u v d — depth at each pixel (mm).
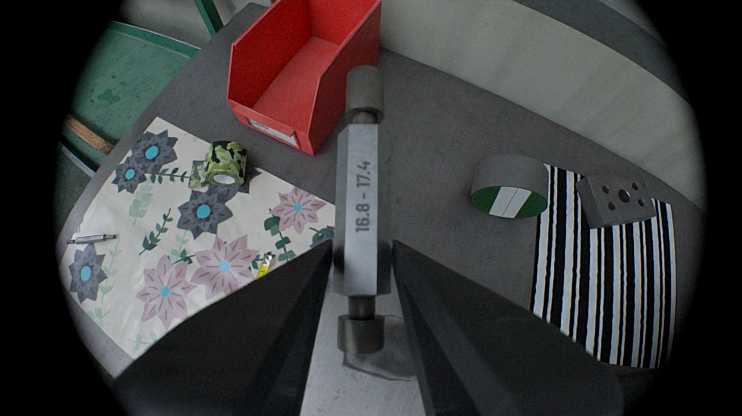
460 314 58
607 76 407
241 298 59
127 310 365
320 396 350
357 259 99
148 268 386
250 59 429
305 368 74
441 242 430
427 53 539
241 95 449
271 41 453
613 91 422
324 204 439
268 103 492
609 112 457
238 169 407
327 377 359
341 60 400
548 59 436
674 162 458
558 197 467
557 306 405
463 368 51
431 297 67
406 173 466
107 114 638
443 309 60
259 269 391
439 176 468
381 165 109
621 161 504
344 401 350
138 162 444
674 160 455
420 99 520
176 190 432
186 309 373
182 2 695
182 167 446
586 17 352
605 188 449
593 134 513
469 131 502
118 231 402
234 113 487
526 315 57
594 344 388
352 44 409
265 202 434
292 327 59
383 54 553
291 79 513
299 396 68
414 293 81
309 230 423
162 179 437
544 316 399
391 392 357
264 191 440
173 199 426
